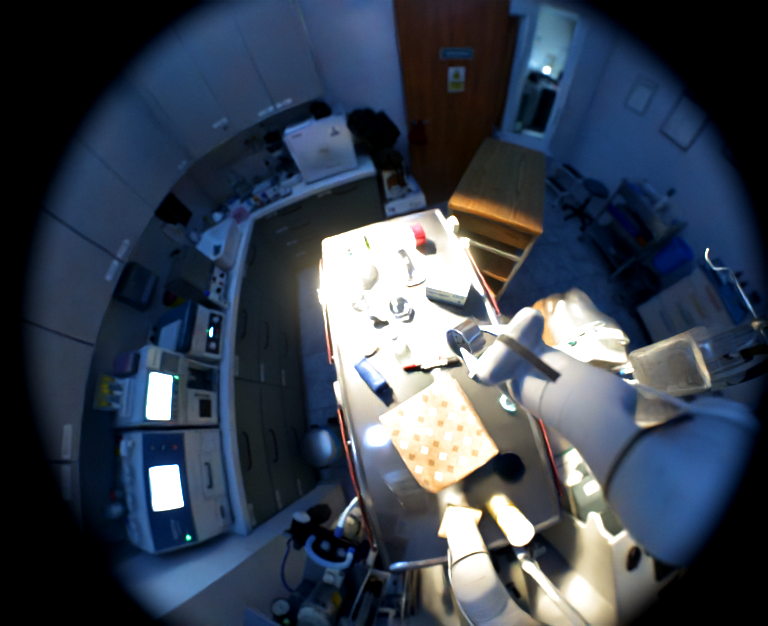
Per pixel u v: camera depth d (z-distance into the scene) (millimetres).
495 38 756
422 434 590
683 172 712
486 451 540
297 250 1867
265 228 1521
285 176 1420
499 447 568
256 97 782
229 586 302
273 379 1274
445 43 806
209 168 1260
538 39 2360
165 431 513
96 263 397
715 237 644
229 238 1107
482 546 332
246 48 505
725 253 593
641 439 61
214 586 265
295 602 352
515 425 585
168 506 391
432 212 959
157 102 497
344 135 1105
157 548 280
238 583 333
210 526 482
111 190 421
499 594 195
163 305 965
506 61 1676
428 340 731
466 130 1521
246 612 206
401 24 665
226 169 1269
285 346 1549
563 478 740
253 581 381
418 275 806
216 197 1531
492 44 802
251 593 343
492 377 180
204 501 519
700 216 717
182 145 808
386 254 873
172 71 407
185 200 1185
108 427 466
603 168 1497
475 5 542
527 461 535
